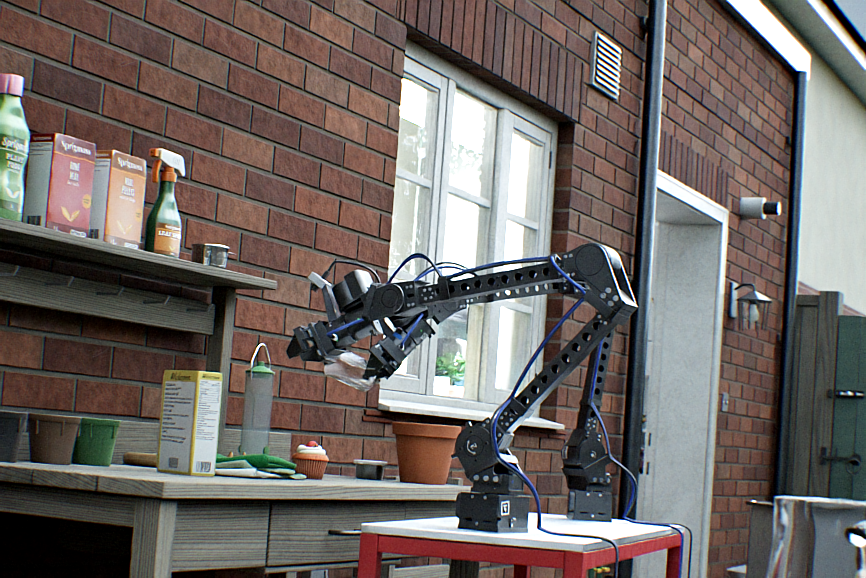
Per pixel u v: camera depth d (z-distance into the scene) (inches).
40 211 119.96
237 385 151.79
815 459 328.84
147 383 139.47
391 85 177.62
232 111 149.89
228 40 148.99
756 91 310.30
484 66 198.59
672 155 264.45
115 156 126.52
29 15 124.43
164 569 104.17
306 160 161.91
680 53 268.26
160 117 139.93
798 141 330.52
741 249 303.16
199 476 118.45
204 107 145.82
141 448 136.43
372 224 174.48
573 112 225.20
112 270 134.74
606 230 238.38
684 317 291.27
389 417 179.11
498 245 210.06
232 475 122.64
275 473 126.34
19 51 123.54
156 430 138.29
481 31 197.68
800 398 331.64
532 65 211.91
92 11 131.16
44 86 126.14
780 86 326.48
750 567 175.90
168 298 134.26
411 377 189.96
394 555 133.91
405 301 123.36
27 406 125.29
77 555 131.09
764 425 321.51
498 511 117.07
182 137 142.97
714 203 285.12
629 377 244.43
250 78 152.43
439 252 194.77
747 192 306.00
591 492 149.26
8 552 123.54
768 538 170.06
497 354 211.02
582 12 227.39
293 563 119.56
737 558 306.86
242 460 123.30
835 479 326.70
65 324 129.16
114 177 126.43
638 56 248.95
